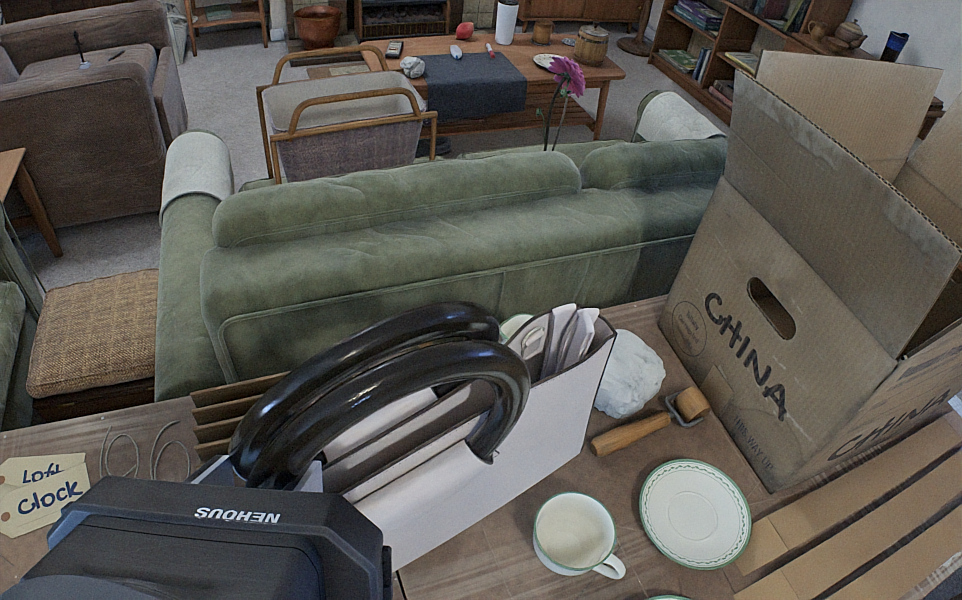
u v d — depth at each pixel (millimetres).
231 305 722
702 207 982
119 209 1858
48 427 605
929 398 648
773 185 561
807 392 578
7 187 1377
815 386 566
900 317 444
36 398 1088
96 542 148
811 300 557
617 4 3707
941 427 739
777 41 2865
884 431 667
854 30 2194
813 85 612
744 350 667
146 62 1956
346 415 212
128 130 1682
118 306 1246
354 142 1269
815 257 537
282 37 3213
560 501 582
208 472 225
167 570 141
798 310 576
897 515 631
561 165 937
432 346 231
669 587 572
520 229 876
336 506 183
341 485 358
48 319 1196
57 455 580
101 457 590
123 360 1148
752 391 662
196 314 917
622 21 3814
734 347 683
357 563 170
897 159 765
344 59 3051
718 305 701
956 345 513
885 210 421
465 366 238
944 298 752
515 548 590
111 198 1814
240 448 236
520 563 578
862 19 2362
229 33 3274
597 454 668
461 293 849
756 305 641
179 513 167
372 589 173
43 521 524
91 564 137
